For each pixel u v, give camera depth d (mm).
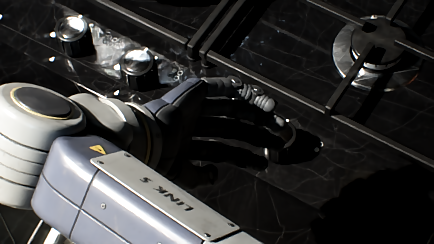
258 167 949
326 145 1095
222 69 1149
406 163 1079
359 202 1059
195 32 1176
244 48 1161
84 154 704
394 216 1050
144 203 678
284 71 1144
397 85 1124
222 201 1077
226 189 1083
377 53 1120
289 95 1096
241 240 680
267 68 1147
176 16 1188
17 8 1205
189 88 858
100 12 1196
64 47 1152
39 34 1185
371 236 1041
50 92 752
